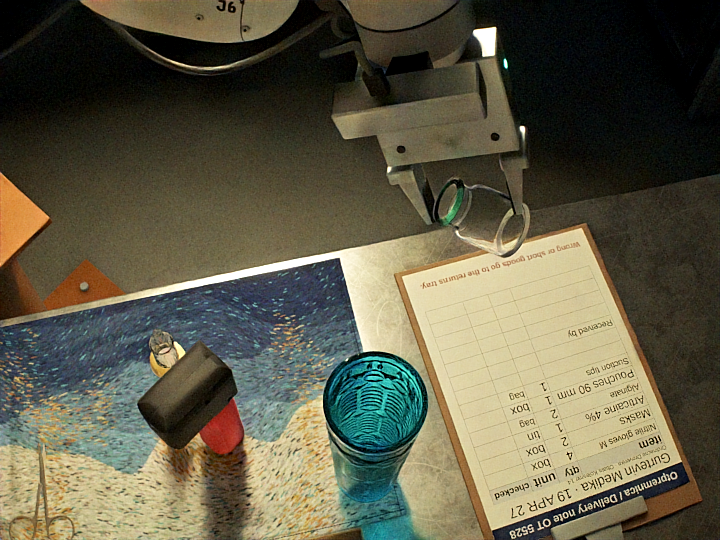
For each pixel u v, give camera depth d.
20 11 2.304
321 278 0.964
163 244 1.998
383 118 0.538
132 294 0.950
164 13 0.495
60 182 2.063
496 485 0.866
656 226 1.007
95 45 2.251
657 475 0.873
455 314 0.947
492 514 0.853
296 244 2.008
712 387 0.921
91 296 1.923
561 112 2.195
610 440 0.889
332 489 0.863
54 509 0.842
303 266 0.969
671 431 0.895
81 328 0.929
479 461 0.877
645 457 0.881
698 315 0.959
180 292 0.951
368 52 0.576
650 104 2.219
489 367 0.921
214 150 2.113
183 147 2.115
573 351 0.931
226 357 0.920
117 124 2.140
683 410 0.909
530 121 2.179
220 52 2.246
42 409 0.888
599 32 2.320
